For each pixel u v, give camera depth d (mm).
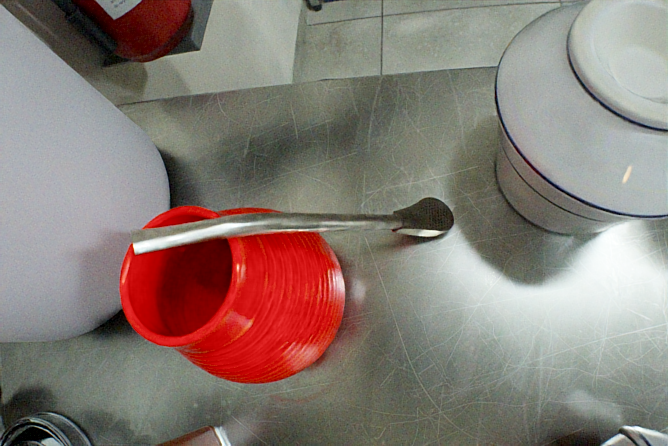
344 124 263
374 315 217
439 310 210
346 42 1400
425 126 248
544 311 196
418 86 258
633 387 172
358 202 242
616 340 182
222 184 272
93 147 186
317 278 169
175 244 117
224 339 134
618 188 125
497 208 219
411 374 202
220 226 124
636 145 117
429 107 251
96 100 205
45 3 413
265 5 1083
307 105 276
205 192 274
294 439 206
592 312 189
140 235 113
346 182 249
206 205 270
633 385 172
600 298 190
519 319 198
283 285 149
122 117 234
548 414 179
